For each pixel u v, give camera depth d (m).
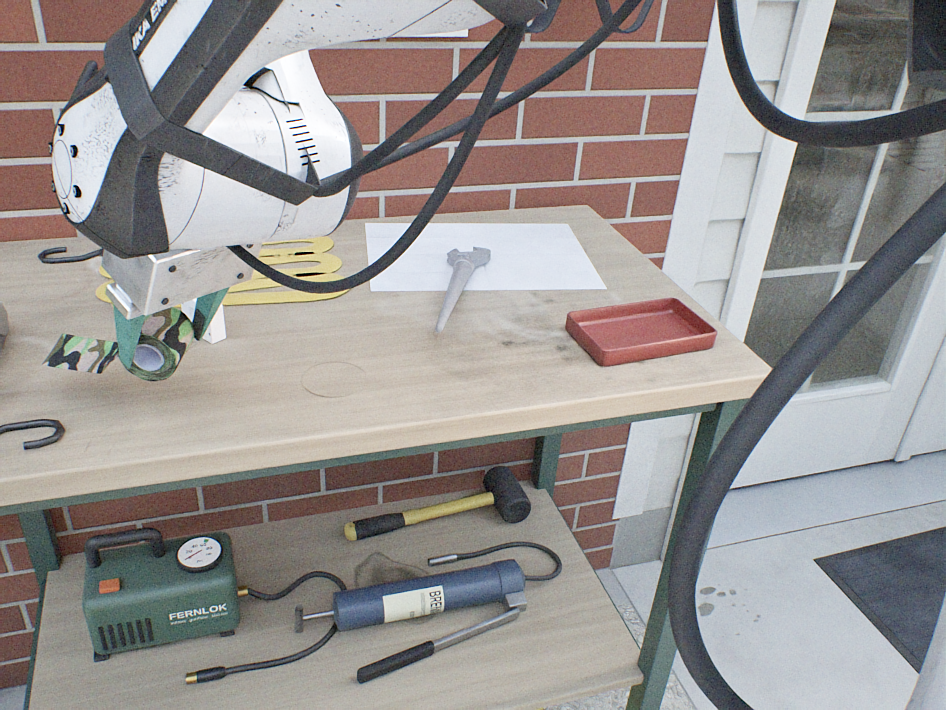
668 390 0.867
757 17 1.240
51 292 0.958
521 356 0.901
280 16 0.355
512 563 1.284
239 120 0.479
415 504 1.475
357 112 1.124
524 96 0.529
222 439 0.748
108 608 1.107
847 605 1.757
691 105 1.274
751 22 1.227
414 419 0.791
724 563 1.841
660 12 1.180
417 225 0.451
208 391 0.810
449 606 1.244
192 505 1.381
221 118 0.473
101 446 0.729
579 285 1.055
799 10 1.235
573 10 1.141
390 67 1.106
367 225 1.177
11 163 1.026
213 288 0.691
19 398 0.781
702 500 0.203
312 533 1.398
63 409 0.771
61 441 0.731
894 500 2.055
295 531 1.400
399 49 1.097
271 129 0.489
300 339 0.903
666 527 1.794
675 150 1.307
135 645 1.156
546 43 1.154
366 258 1.086
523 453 1.550
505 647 1.223
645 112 1.256
